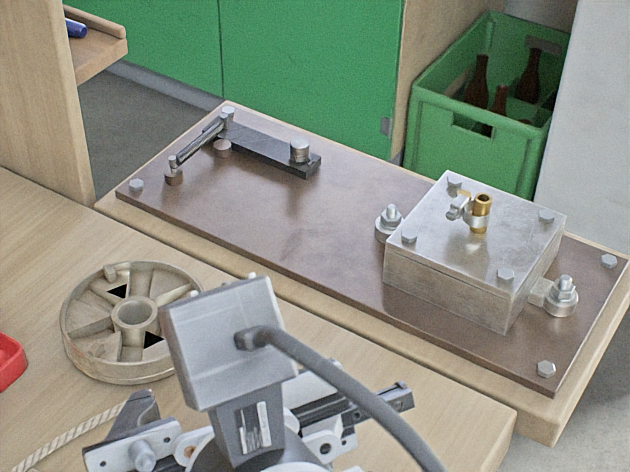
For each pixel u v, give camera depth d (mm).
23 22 628
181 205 699
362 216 695
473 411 575
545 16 2324
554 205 1897
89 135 2286
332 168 737
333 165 739
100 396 576
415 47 1954
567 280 613
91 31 702
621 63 1647
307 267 653
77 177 698
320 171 733
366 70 1951
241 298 363
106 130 2303
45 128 684
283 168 731
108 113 2357
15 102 686
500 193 659
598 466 1616
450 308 623
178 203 701
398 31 1853
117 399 575
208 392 356
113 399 575
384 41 1885
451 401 580
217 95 2237
